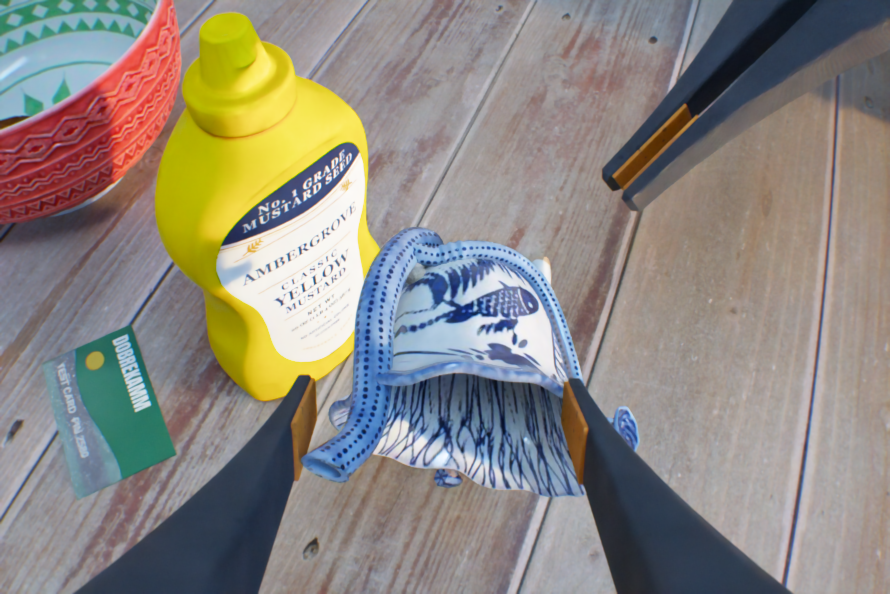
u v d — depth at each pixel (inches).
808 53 7.48
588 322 15.85
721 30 7.95
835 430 14.28
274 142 10.39
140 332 15.85
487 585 12.79
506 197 17.87
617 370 15.19
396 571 12.96
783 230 17.23
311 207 11.74
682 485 13.75
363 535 13.33
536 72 20.50
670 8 22.31
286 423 6.61
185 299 16.33
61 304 16.30
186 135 10.58
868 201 17.75
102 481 13.90
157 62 15.63
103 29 19.44
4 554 13.02
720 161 18.52
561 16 22.02
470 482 13.89
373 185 18.15
